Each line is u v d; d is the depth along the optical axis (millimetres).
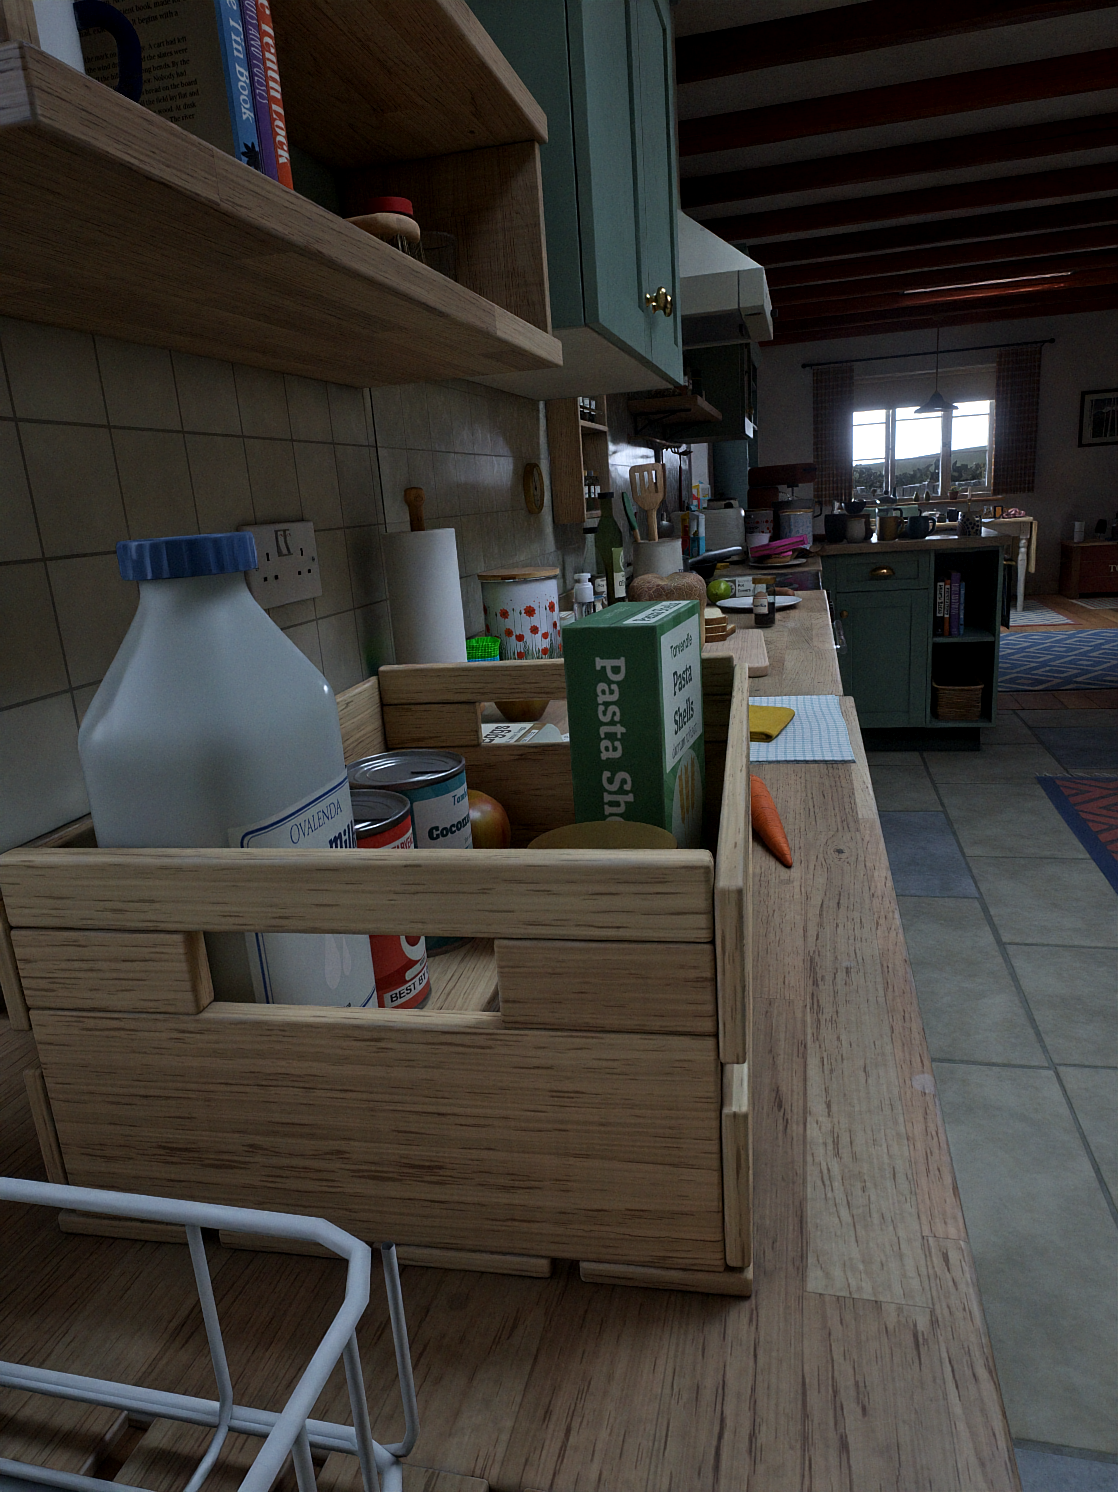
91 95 395
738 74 3087
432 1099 329
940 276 6318
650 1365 305
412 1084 329
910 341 8590
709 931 294
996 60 3128
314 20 787
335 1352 216
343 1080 334
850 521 3966
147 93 607
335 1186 348
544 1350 313
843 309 7111
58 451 735
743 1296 327
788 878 670
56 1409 305
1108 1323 1353
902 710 4106
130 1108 356
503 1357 311
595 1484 269
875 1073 445
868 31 2691
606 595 2156
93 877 332
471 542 1638
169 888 327
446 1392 301
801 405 8946
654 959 300
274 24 789
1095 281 6690
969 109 3254
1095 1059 1950
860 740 1007
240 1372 313
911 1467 268
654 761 534
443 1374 307
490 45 897
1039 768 3828
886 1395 289
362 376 1115
